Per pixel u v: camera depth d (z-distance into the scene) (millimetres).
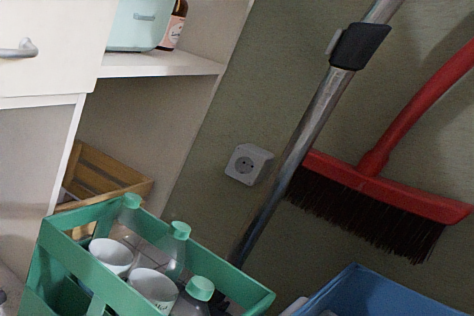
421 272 752
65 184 1289
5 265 955
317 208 798
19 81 573
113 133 1173
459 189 703
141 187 1056
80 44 606
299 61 824
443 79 655
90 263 607
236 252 840
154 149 1084
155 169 1093
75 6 565
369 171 727
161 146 1067
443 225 677
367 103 757
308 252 880
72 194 1293
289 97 851
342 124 791
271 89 874
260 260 961
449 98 693
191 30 952
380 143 713
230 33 889
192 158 1038
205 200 1034
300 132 712
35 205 832
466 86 683
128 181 1134
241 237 826
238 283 645
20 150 835
